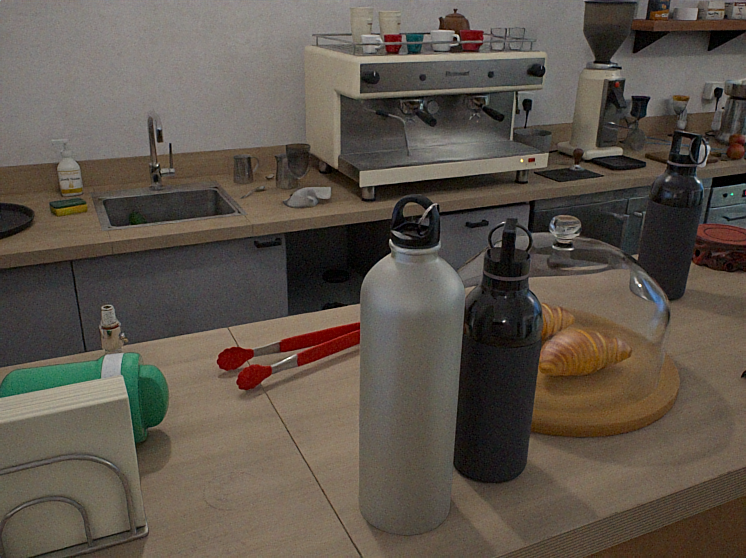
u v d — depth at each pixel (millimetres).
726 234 1160
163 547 561
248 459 665
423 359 513
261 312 2247
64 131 2364
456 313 514
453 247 2475
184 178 2563
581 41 3111
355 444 690
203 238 2045
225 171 2628
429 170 2331
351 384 793
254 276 2191
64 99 2330
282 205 2273
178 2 2369
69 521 546
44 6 2211
